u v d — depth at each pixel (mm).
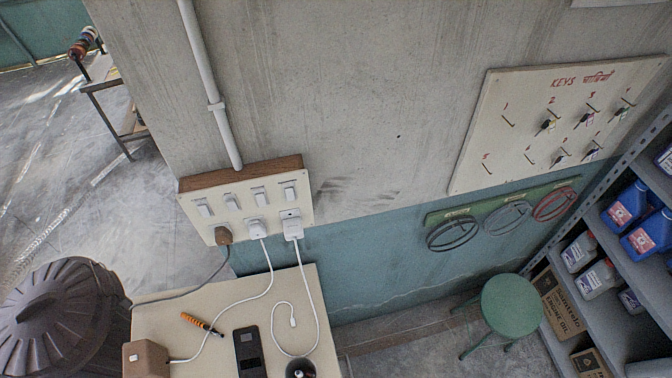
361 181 797
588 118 739
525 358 1552
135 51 433
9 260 1977
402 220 988
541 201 1079
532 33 562
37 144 2754
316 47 507
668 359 941
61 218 2198
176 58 461
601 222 1147
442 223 1004
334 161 721
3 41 3451
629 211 1026
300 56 513
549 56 614
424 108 660
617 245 1080
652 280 986
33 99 3265
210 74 477
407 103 640
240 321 889
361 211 897
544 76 632
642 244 990
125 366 690
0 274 1911
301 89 562
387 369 1578
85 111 3030
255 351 828
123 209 2242
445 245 1131
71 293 1092
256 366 803
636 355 1124
